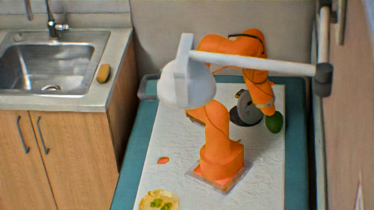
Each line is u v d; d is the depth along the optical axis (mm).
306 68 1177
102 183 2500
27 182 2559
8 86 2558
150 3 2521
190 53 1240
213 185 2131
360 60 1139
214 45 1986
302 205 2051
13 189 2601
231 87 2563
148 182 2184
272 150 2263
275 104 2461
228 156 2121
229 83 2585
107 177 2474
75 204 2607
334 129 1612
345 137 1355
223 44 1973
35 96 2279
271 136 2321
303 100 2472
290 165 2198
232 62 1217
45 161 2462
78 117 2288
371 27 937
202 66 1278
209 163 2107
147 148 2319
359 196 1089
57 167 2475
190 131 2374
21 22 2636
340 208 1395
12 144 2426
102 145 2364
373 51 909
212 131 2033
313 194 2331
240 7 2481
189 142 2328
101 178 2482
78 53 2553
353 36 1246
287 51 2586
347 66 1348
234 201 2088
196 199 2108
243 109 2338
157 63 2709
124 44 2500
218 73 2703
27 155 2454
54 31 2539
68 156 2426
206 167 2125
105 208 2598
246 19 2513
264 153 2254
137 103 2757
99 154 2397
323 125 1962
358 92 1160
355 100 1202
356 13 1199
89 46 2524
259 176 2168
